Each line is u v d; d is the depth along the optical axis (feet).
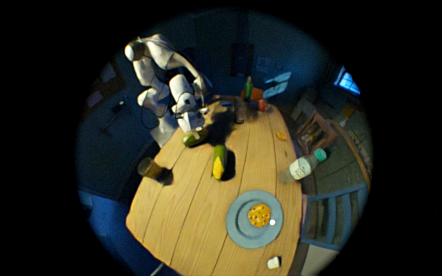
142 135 3.804
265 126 1.573
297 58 2.305
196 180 0.967
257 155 1.164
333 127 1.792
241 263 0.415
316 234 1.350
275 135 1.422
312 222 1.843
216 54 4.404
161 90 1.158
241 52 3.753
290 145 1.287
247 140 1.327
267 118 1.776
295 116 6.083
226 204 0.814
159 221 0.641
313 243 0.534
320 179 2.432
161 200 0.794
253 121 1.658
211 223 0.696
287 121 6.250
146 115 3.614
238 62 4.582
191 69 0.722
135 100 2.455
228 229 0.617
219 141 1.314
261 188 0.900
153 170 0.795
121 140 2.426
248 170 1.037
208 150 1.218
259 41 2.439
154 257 1.167
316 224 1.681
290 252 0.385
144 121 3.631
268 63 3.811
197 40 3.015
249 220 0.693
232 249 0.526
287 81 4.626
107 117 1.278
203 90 0.999
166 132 1.987
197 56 3.507
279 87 5.469
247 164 1.085
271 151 1.205
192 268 0.356
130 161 3.242
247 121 1.646
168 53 0.416
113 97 1.174
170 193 0.857
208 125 1.564
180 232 0.615
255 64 4.525
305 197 1.484
